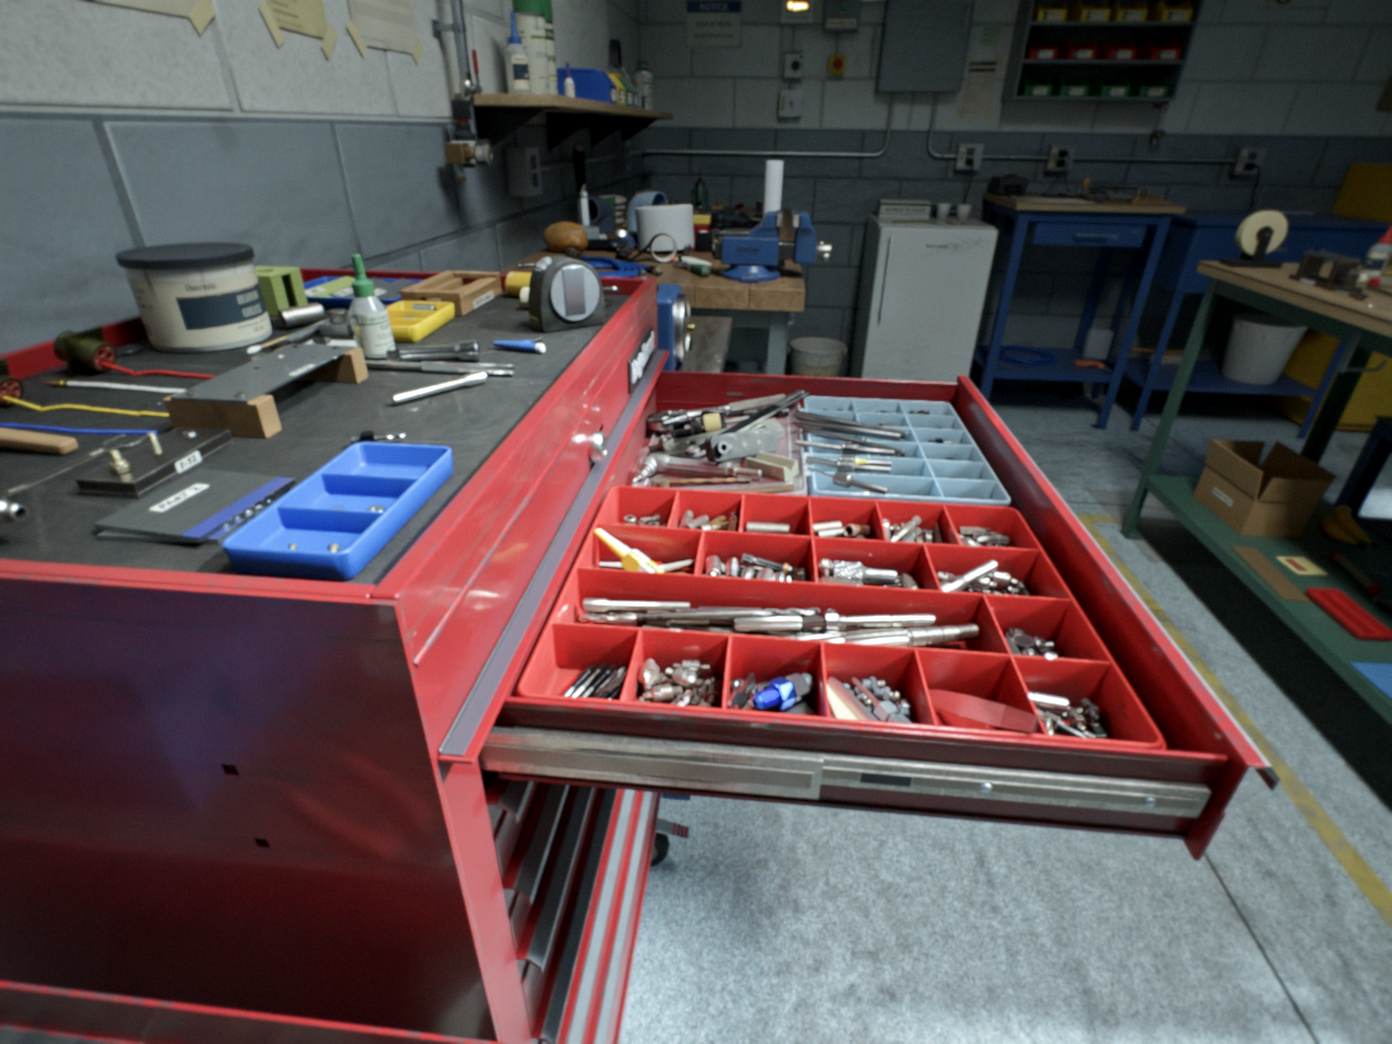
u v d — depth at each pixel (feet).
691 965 3.772
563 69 5.812
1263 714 5.463
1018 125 10.377
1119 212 9.327
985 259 9.737
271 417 1.504
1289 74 9.774
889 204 10.427
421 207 4.182
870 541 1.776
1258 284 5.832
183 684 0.992
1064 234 9.539
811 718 1.231
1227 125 10.127
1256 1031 3.526
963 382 2.668
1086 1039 3.486
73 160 2.091
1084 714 1.369
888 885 4.186
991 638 1.500
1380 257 5.664
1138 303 9.828
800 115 10.437
